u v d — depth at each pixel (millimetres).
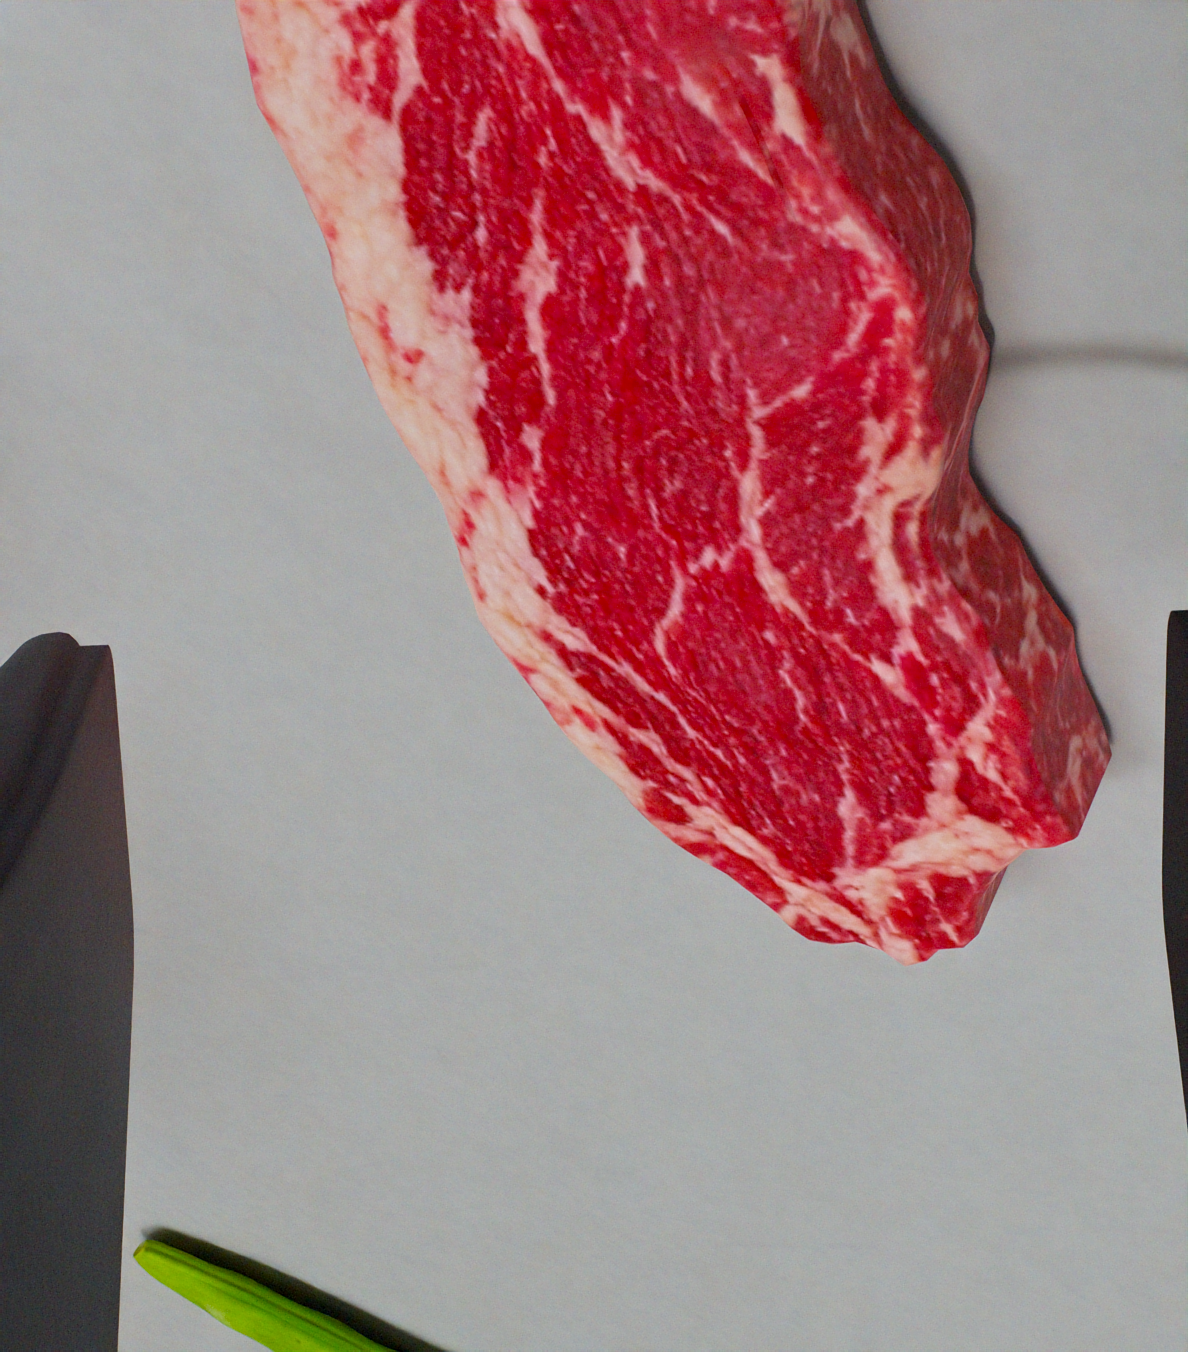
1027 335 228
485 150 220
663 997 302
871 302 218
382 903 308
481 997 313
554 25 209
